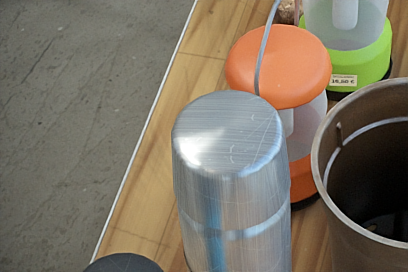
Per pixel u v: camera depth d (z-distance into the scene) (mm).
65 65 2139
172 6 2230
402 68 1078
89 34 2190
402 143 902
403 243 761
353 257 827
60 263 1846
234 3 1147
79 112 2060
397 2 1137
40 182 1958
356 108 858
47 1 2258
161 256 951
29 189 1949
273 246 740
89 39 2181
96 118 2049
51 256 1856
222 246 722
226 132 683
